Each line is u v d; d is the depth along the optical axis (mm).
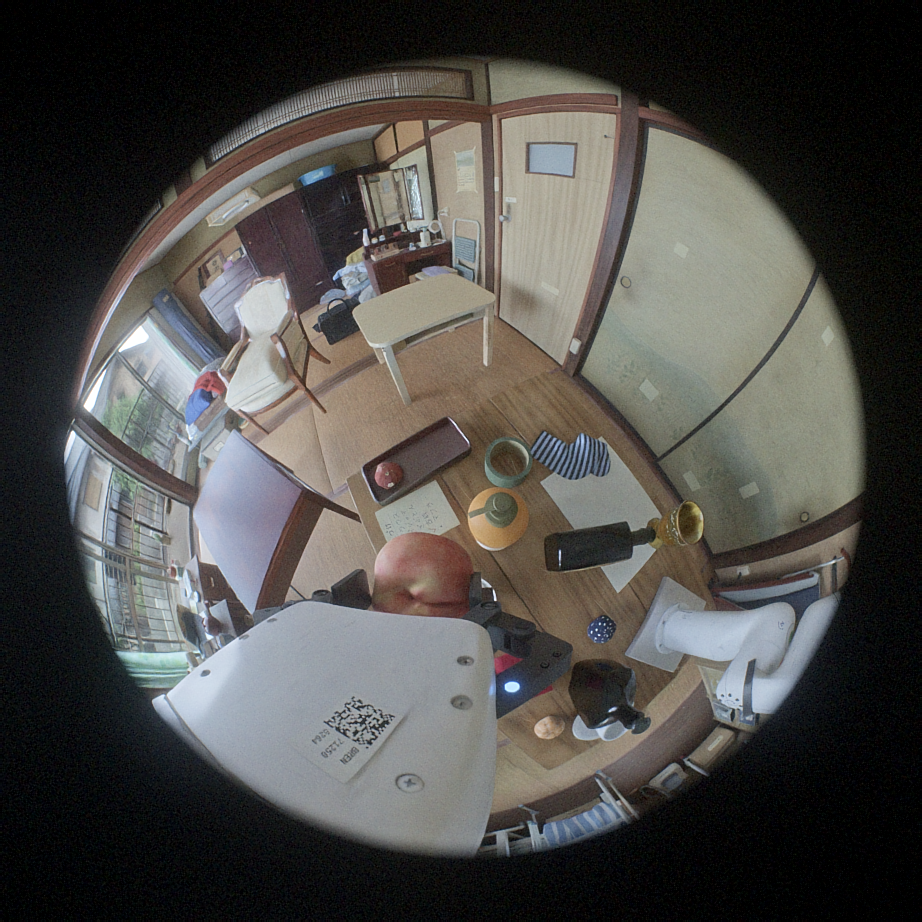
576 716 233
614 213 491
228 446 742
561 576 385
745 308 286
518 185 714
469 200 1064
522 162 541
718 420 647
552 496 455
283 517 592
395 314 1095
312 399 1315
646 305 748
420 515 449
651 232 449
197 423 1095
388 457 507
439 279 1282
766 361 290
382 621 76
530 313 1495
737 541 638
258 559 527
